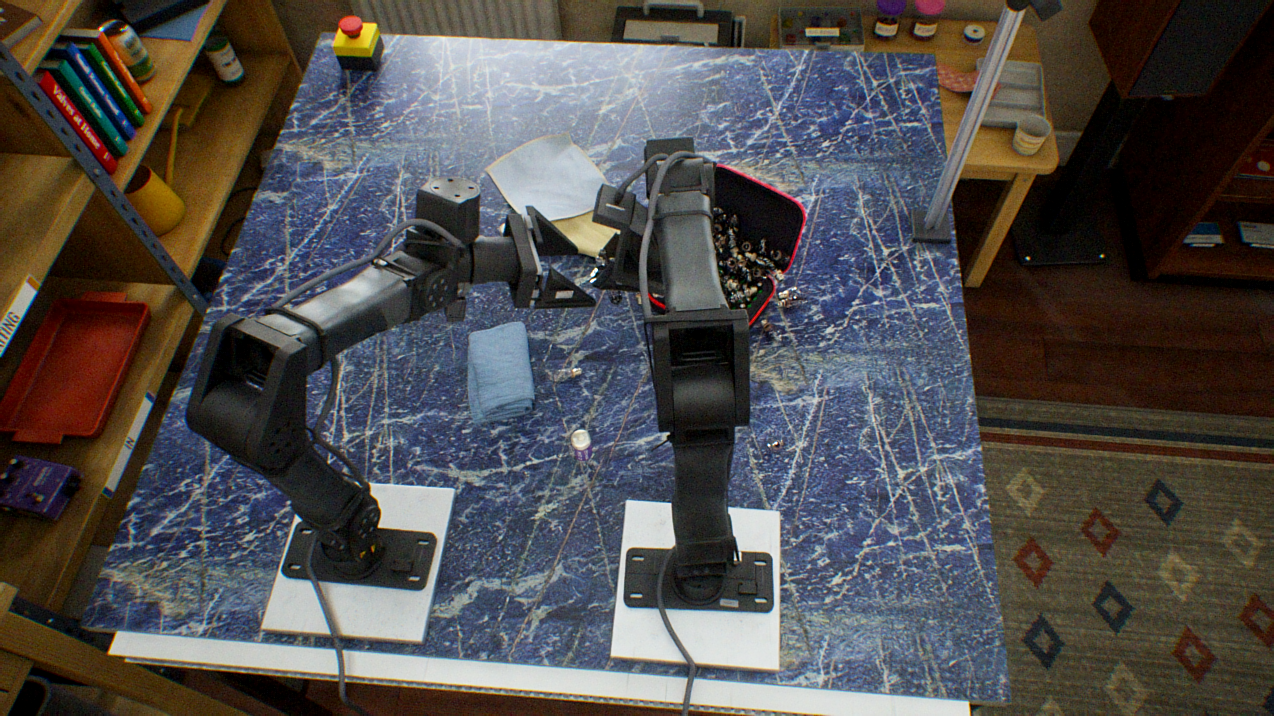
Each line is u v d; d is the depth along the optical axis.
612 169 1.535
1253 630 1.933
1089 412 2.220
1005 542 2.052
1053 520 2.076
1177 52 1.841
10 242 1.460
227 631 1.137
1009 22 1.096
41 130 1.599
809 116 1.588
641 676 1.097
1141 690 1.875
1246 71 1.955
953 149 1.300
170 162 2.104
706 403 0.822
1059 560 2.026
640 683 1.093
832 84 1.628
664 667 1.099
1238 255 2.317
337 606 1.134
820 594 1.141
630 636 1.104
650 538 1.169
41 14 1.573
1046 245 2.474
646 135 1.575
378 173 1.543
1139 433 2.186
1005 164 1.998
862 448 1.246
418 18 2.341
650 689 1.089
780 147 1.551
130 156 1.818
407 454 1.260
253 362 0.857
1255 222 2.372
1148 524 2.064
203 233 2.091
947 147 2.029
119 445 1.687
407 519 1.192
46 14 1.573
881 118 1.580
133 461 2.102
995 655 1.096
